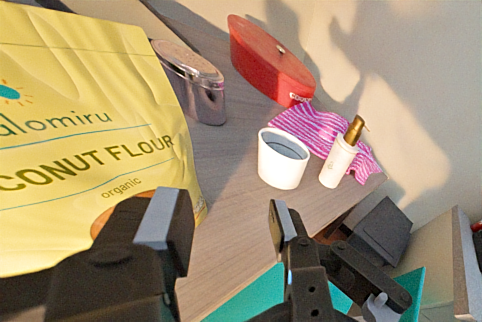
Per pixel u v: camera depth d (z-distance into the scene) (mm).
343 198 437
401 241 744
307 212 335
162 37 267
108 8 231
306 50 596
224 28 410
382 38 514
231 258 217
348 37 538
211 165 253
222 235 222
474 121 571
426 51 501
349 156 347
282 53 405
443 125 607
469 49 472
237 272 214
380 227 679
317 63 611
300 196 342
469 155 642
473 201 755
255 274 227
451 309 392
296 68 437
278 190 313
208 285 191
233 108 329
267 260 245
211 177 245
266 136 267
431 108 586
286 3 462
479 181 691
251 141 322
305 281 52
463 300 342
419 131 645
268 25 468
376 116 660
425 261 595
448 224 687
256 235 250
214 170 252
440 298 397
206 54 346
